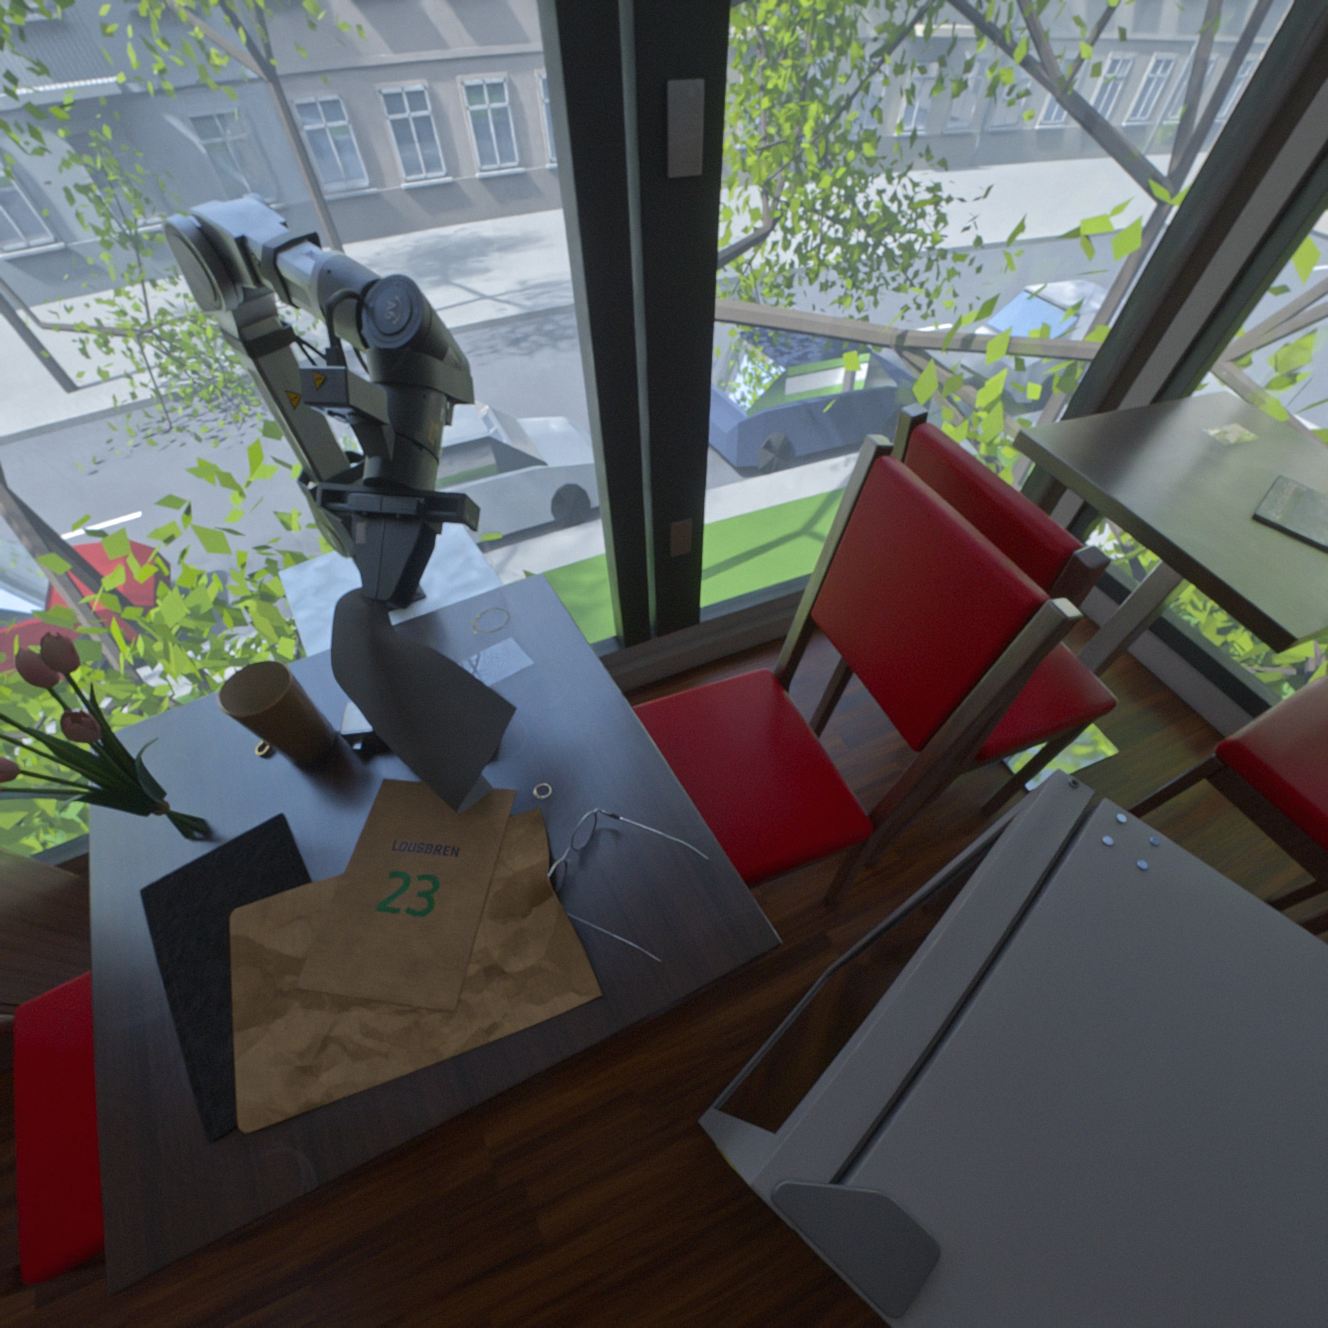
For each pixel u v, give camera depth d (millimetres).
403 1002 488
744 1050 1170
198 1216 409
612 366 903
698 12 602
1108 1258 308
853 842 882
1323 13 871
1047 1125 343
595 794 593
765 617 1669
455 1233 1008
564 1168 1064
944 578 630
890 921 819
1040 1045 366
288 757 596
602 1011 489
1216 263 1169
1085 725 1068
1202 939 401
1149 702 1639
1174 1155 333
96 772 463
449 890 539
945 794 1471
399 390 383
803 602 903
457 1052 470
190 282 434
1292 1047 363
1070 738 1110
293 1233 1001
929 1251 304
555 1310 954
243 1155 430
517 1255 994
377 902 532
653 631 1546
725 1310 956
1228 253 1145
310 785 599
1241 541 834
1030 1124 343
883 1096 352
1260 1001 379
